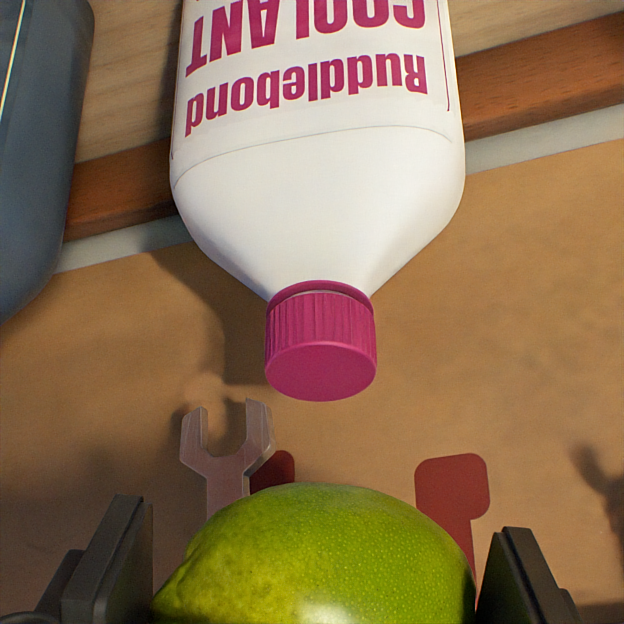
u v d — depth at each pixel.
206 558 0.150
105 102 0.453
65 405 0.420
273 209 0.276
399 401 0.359
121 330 0.429
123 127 0.469
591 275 0.354
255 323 0.402
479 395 0.348
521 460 0.330
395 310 0.379
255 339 0.398
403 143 0.270
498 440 0.337
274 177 0.276
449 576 0.155
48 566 0.382
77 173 0.486
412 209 0.277
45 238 0.327
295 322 0.258
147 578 0.161
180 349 0.411
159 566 0.363
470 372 0.354
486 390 0.348
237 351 0.399
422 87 0.278
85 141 0.479
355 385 0.277
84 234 0.479
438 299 0.374
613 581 0.300
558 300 0.354
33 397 0.429
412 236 0.285
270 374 0.269
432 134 0.273
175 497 0.375
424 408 0.353
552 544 0.312
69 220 0.472
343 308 0.261
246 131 0.280
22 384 0.436
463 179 0.297
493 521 0.323
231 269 0.299
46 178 0.334
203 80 0.299
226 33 0.304
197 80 0.301
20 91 0.332
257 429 0.322
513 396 0.342
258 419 0.323
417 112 0.273
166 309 0.425
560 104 0.398
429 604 0.149
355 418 0.362
